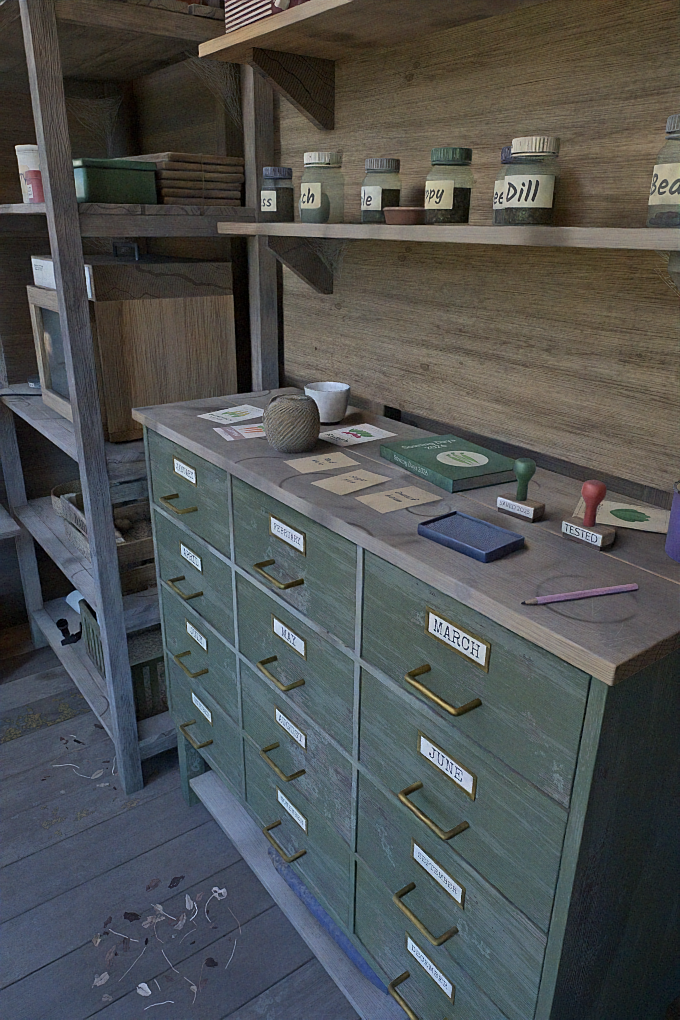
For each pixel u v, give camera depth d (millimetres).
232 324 1624
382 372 1358
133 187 1411
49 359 1812
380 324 1333
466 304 1152
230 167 1537
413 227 963
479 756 794
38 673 2240
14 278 2094
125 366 1509
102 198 1380
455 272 1157
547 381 1057
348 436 1229
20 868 1567
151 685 1800
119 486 2000
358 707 982
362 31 1086
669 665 694
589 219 948
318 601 1012
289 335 1589
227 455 1132
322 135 1354
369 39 1133
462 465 1034
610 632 652
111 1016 1277
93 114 1950
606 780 689
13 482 2161
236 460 1108
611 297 946
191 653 1475
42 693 2145
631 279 918
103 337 1464
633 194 893
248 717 1304
